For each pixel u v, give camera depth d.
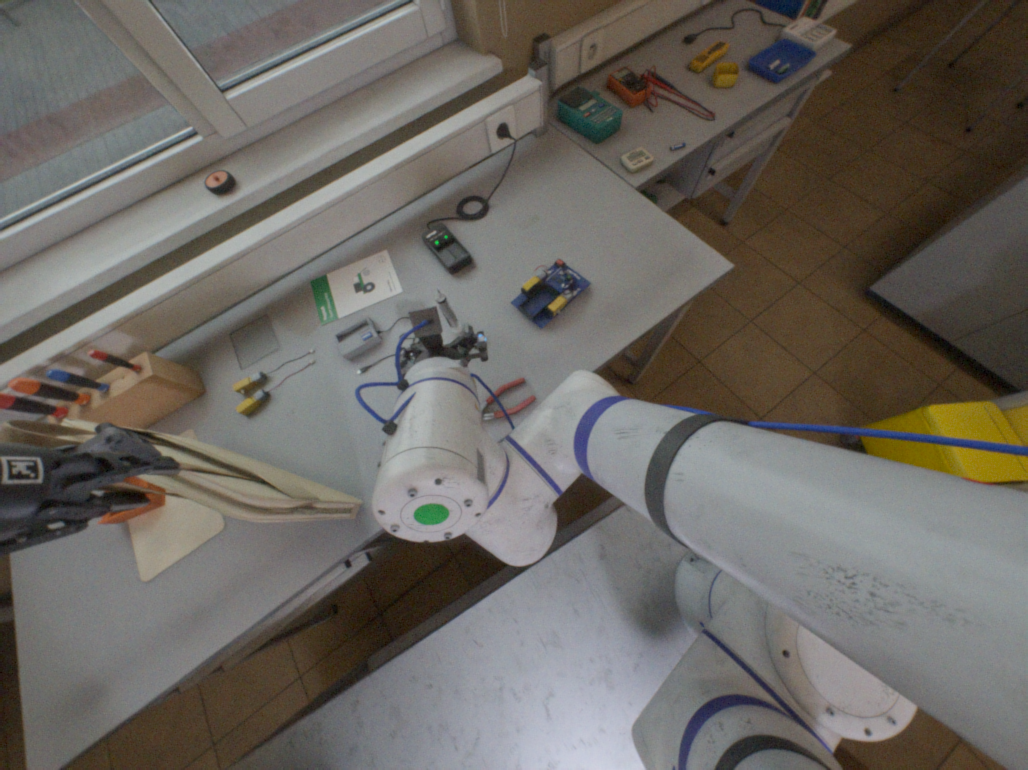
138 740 1.164
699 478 0.210
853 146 1.865
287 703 1.166
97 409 0.650
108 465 0.340
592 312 0.755
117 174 0.778
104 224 0.794
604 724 0.598
